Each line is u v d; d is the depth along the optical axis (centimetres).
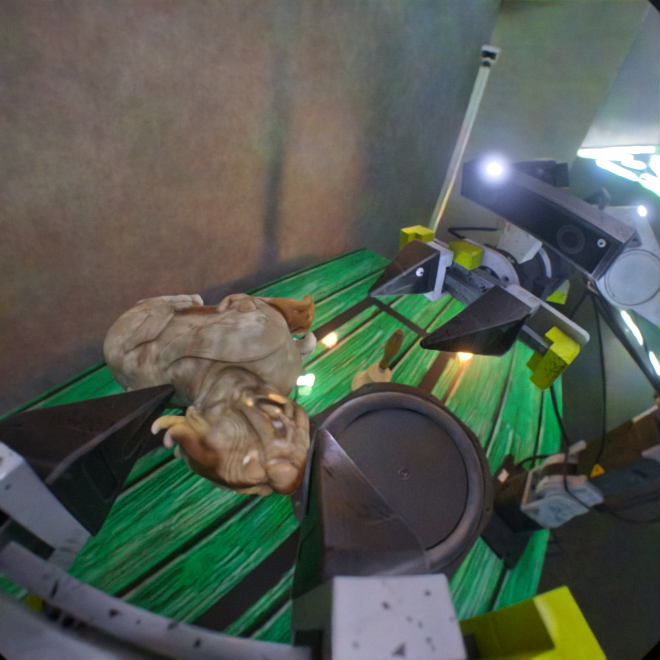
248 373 9.0
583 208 8.9
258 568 22.3
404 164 113.7
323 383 46.1
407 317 65.3
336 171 85.6
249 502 28.7
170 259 60.6
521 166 13.2
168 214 52.7
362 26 47.6
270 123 55.8
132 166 39.1
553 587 56.1
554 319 11.2
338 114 68.0
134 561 18.9
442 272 16.6
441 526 19.2
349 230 115.9
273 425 7.7
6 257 27.5
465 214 165.1
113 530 20.7
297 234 92.8
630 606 41.7
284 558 23.8
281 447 7.0
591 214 8.5
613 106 212.7
